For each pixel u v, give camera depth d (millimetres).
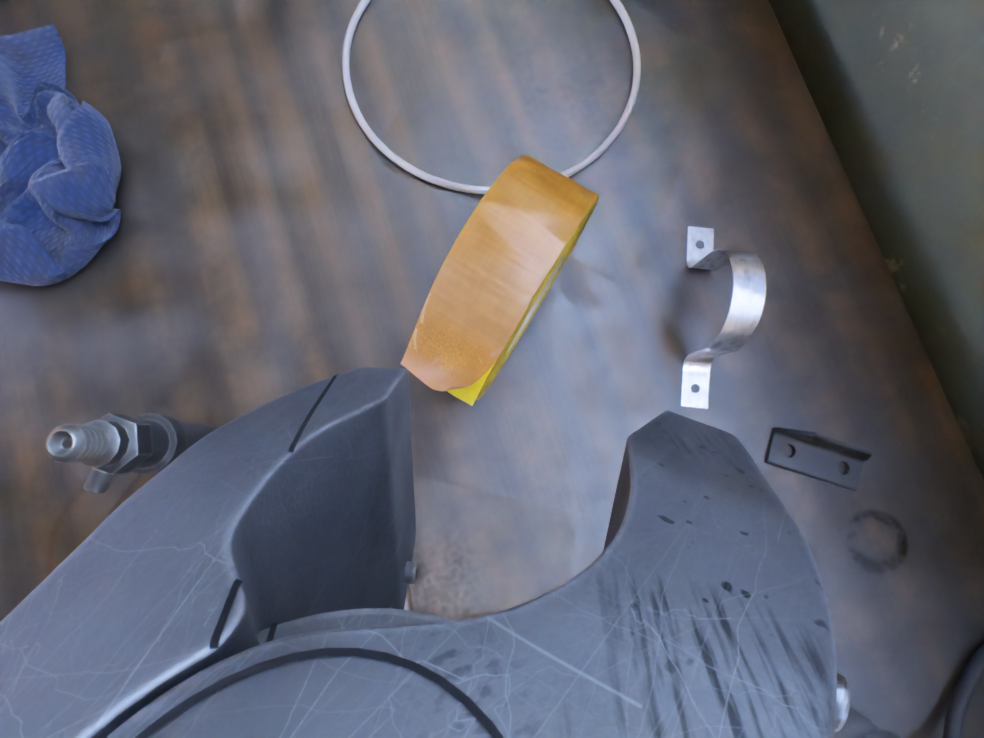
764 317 347
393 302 345
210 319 341
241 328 341
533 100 369
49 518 320
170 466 70
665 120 368
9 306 341
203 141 361
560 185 231
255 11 377
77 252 332
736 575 56
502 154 362
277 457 72
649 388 338
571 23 379
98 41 372
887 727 308
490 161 361
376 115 366
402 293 346
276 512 71
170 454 209
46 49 366
